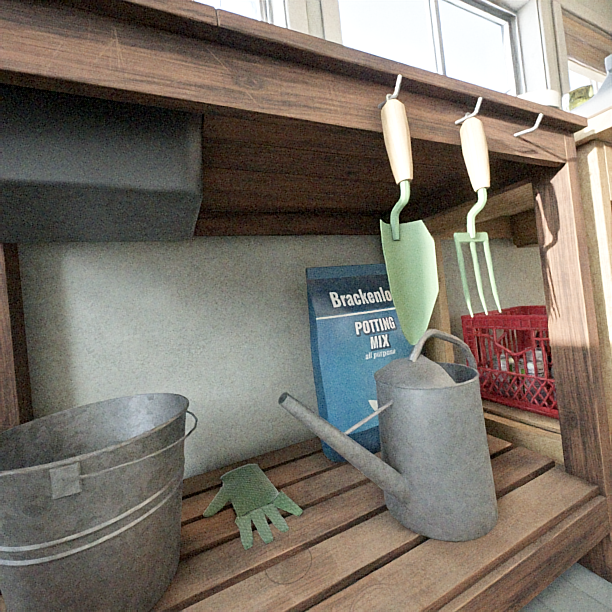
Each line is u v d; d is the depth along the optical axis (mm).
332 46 335
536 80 1611
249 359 858
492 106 463
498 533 478
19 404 587
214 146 490
